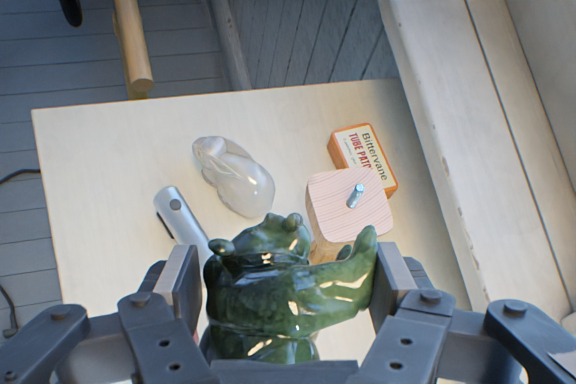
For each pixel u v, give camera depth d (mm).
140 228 476
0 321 1161
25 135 1261
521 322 111
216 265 160
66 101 1296
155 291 131
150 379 89
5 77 1285
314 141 523
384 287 138
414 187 529
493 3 470
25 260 1198
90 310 454
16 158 1246
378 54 635
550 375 97
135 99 802
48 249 1211
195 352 96
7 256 1194
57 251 460
